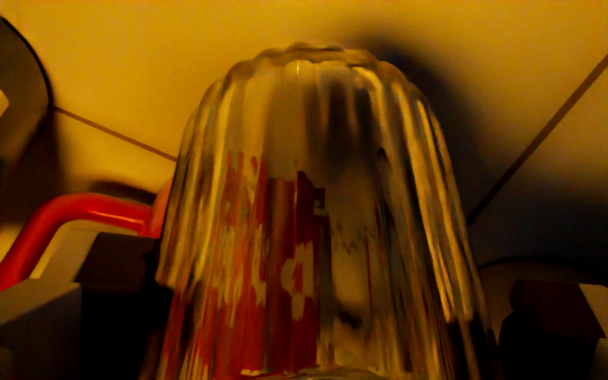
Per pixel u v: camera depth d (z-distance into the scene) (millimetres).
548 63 249
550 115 262
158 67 282
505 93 260
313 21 255
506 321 137
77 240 123
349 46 259
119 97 295
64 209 291
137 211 304
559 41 243
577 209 288
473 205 297
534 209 292
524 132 269
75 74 292
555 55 246
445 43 251
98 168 325
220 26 264
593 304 126
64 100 302
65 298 111
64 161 326
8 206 355
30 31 282
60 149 322
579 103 257
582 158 272
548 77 252
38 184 340
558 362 120
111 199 302
